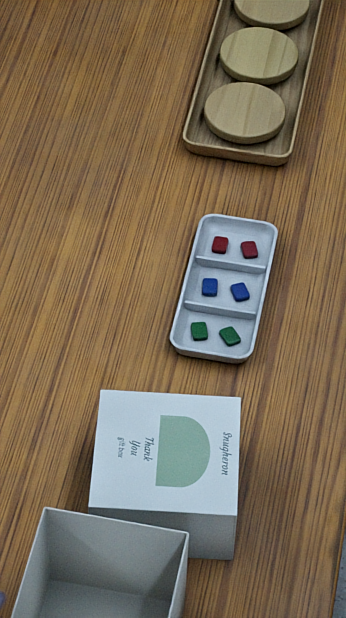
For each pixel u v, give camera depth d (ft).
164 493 4.008
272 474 4.315
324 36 5.540
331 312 4.703
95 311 4.682
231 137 5.105
